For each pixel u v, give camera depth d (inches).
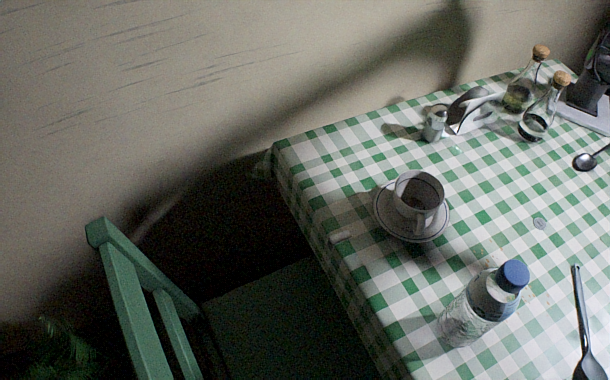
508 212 27.35
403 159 29.83
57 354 38.66
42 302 38.62
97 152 27.94
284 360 32.46
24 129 23.62
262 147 35.70
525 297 23.65
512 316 22.93
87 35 21.16
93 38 21.48
